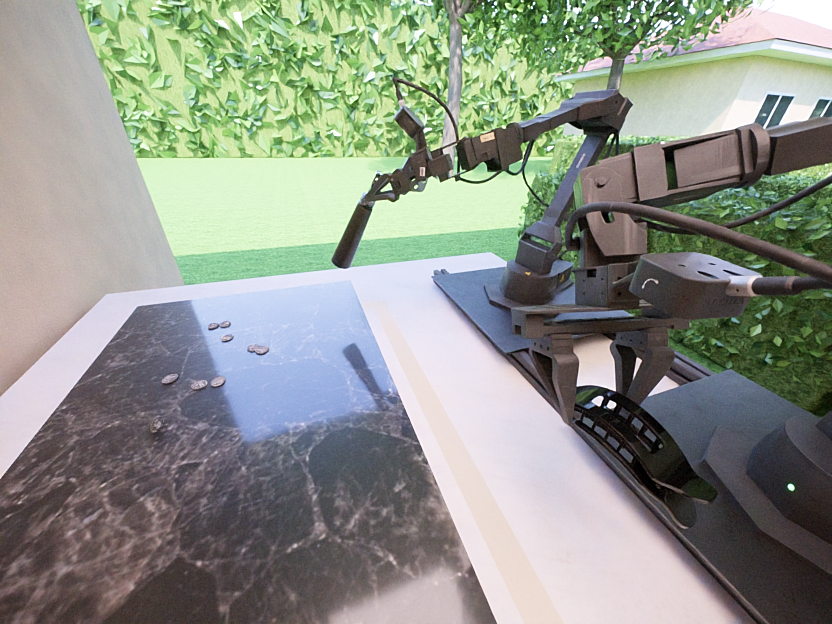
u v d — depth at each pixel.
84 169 0.916
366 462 0.449
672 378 0.614
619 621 0.311
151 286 1.198
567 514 0.397
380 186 0.598
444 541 0.365
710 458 0.409
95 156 0.979
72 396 0.542
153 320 0.753
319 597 0.320
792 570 0.313
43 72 0.815
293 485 0.418
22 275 0.662
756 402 0.509
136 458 0.446
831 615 0.284
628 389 0.299
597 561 0.354
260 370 0.610
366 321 0.772
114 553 0.348
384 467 0.443
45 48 0.836
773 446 0.368
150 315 0.771
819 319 1.536
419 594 0.324
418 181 0.593
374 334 0.728
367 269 1.056
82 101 0.958
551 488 0.425
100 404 0.528
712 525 0.347
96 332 0.709
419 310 0.829
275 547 0.356
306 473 0.433
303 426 0.500
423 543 0.363
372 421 0.511
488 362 0.651
